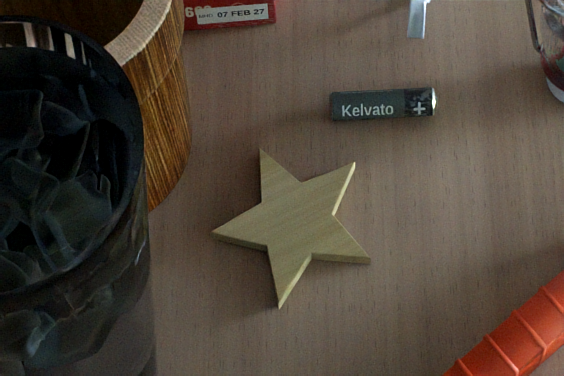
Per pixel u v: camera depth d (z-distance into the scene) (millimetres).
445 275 548
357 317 542
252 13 602
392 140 579
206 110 591
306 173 574
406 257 553
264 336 541
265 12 602
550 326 520
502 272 548
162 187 562
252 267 555
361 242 557
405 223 560
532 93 586
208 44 607
